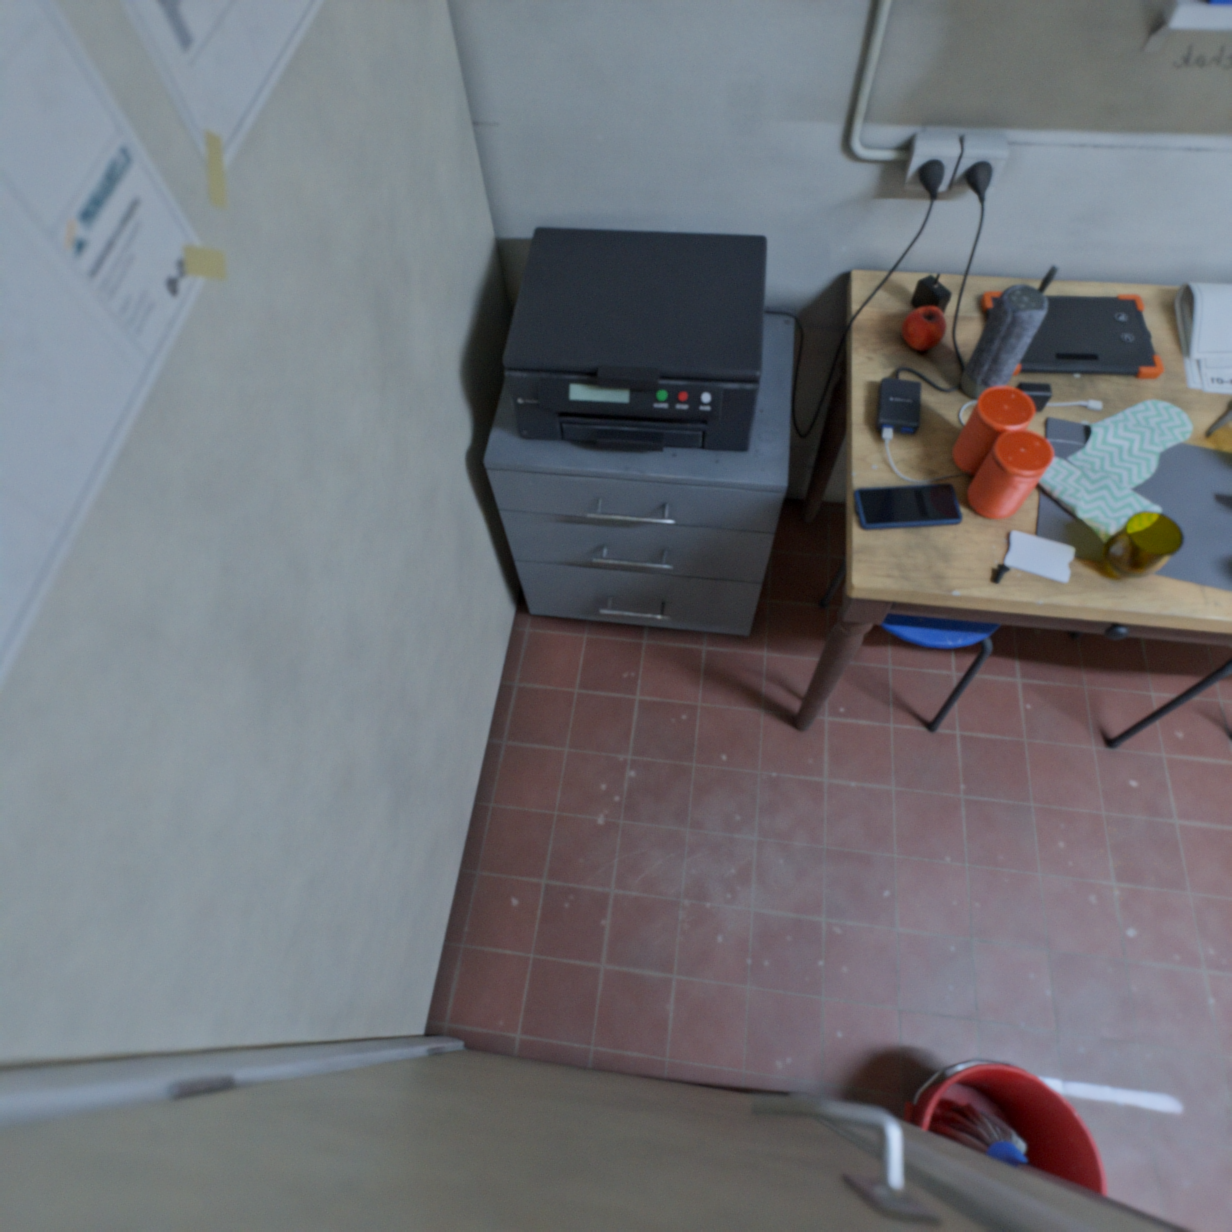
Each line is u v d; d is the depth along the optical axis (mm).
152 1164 423
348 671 1085
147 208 627
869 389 1359
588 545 1668
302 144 841
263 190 780
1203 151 1241
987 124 1248
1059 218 1368
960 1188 677
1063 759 1811
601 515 1487
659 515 1533
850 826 1764
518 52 1247
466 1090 934
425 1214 407
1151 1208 1429
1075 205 1344
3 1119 463
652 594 1822
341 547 1027
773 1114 659
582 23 1198
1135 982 1596
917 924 1665
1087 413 1313
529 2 1182
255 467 814
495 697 1938
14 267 516
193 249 685
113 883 666
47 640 573
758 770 1832
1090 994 1590
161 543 684
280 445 857
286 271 835
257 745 871
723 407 1327
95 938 652
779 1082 1545
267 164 783
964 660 1934
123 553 640
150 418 655
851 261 1498
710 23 1175
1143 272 1437
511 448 1463
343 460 1008
